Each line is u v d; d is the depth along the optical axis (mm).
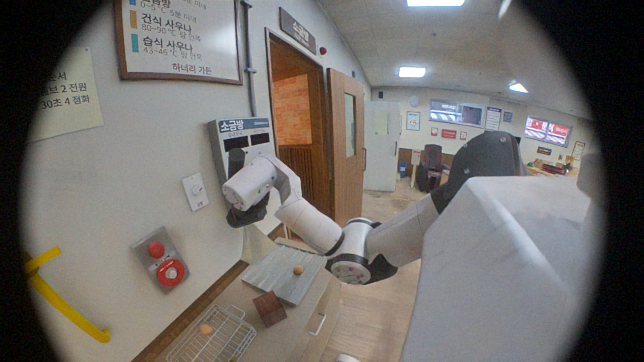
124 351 255
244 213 371
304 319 541
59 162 142
